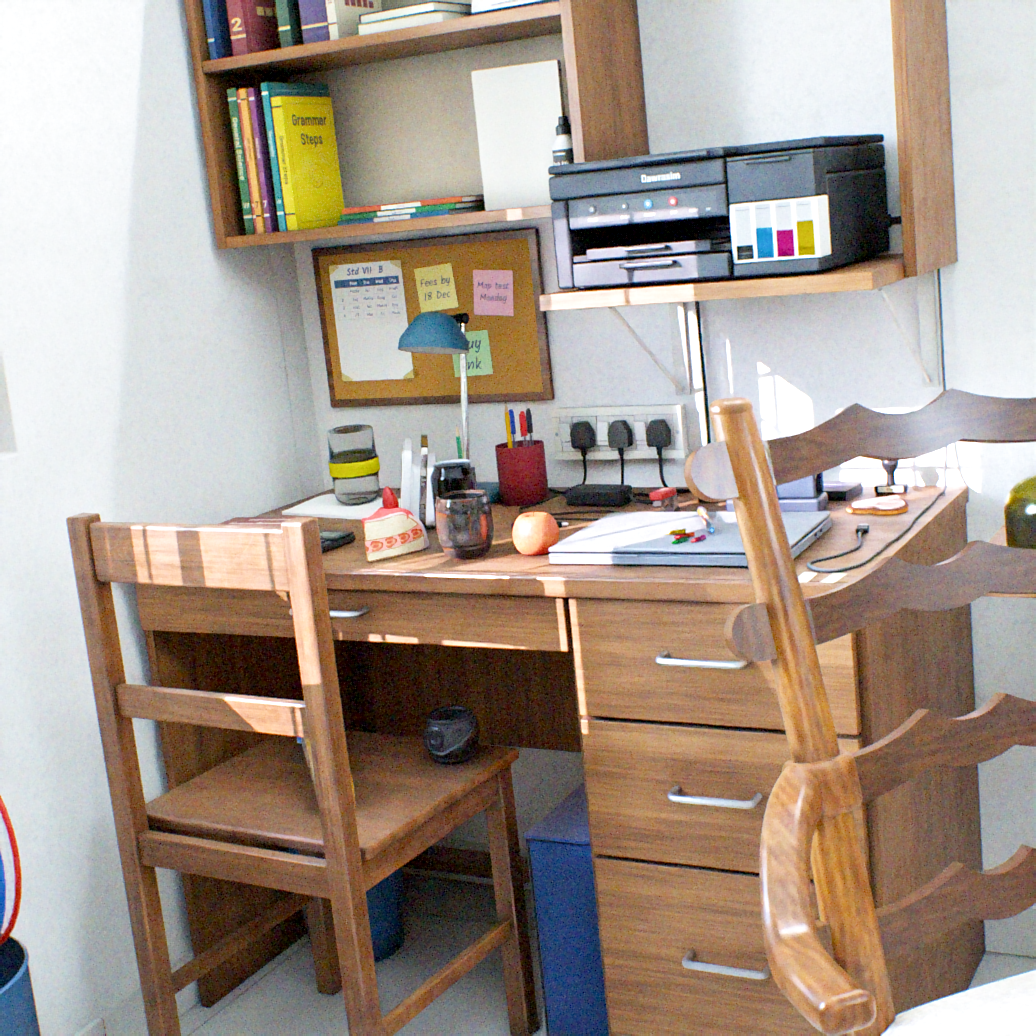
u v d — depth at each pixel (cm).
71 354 233.0
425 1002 213.4
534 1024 236.7
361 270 273.6
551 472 266.5
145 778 247.5
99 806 238.5
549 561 212.3
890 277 201.9
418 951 267.3
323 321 279.9
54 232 229.8
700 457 141.9
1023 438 152.4
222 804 219.5
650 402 255.1
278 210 254.0
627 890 210.1
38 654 227.4
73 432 233.4
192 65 256.6
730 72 237.0
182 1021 251.8
